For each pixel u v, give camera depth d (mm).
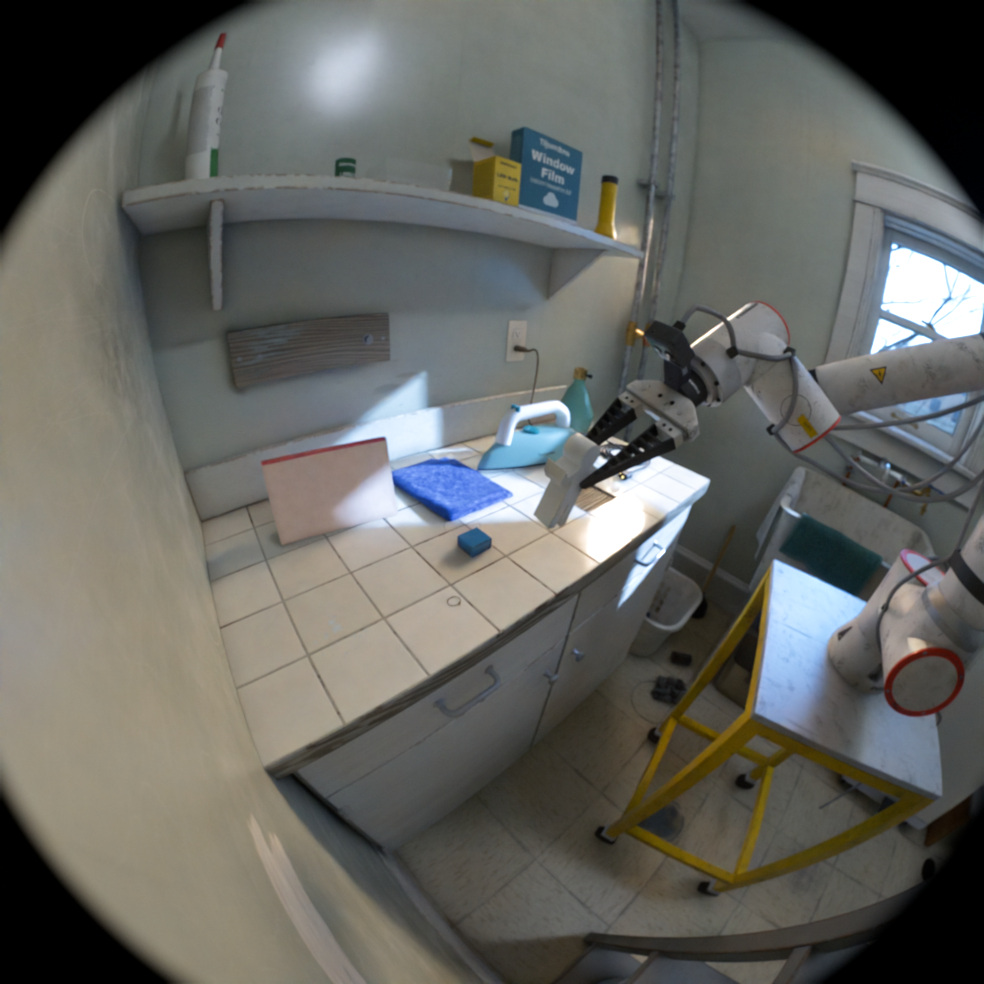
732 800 929
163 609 222
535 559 599
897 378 299
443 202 460
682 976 279
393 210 503
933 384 264
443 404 911
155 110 214
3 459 62
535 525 681
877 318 881
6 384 63
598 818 928
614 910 680
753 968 422
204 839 107
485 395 989
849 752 329
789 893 602
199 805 125
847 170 651
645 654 1468
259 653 400
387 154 515
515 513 711
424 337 786
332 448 582
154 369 437
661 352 358
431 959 299
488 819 925
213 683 274
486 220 588
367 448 611
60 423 115
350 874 318
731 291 1240
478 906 699
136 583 183
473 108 544
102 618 120
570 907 697
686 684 1357
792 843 747
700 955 252
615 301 1165
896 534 953
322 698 364
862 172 603
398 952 225
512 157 622
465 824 907
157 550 259
